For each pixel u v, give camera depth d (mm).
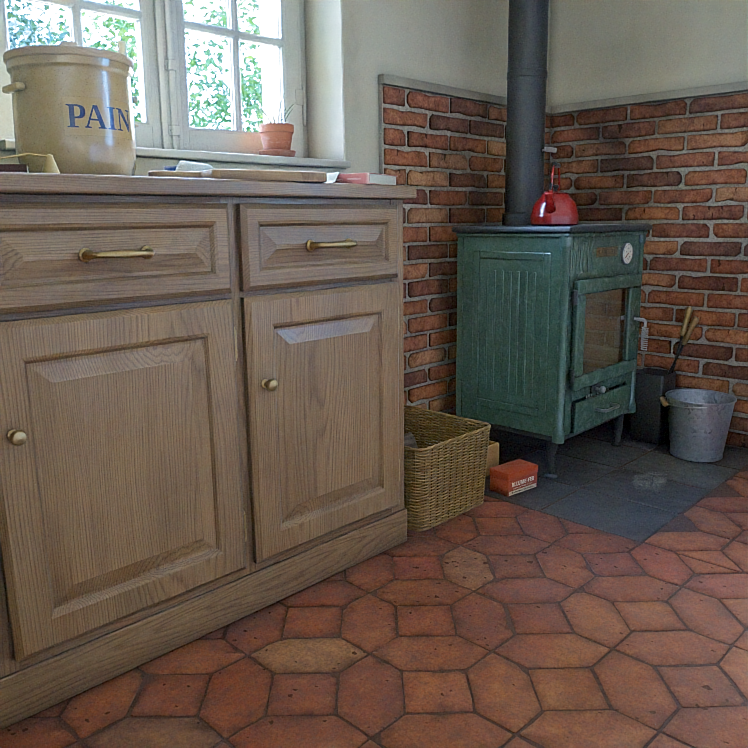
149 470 1311
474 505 2104
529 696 1265
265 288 1449
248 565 1529
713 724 1184
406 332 2473
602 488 2244
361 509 1727
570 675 1323
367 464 1725
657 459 2506
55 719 1219
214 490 1424
